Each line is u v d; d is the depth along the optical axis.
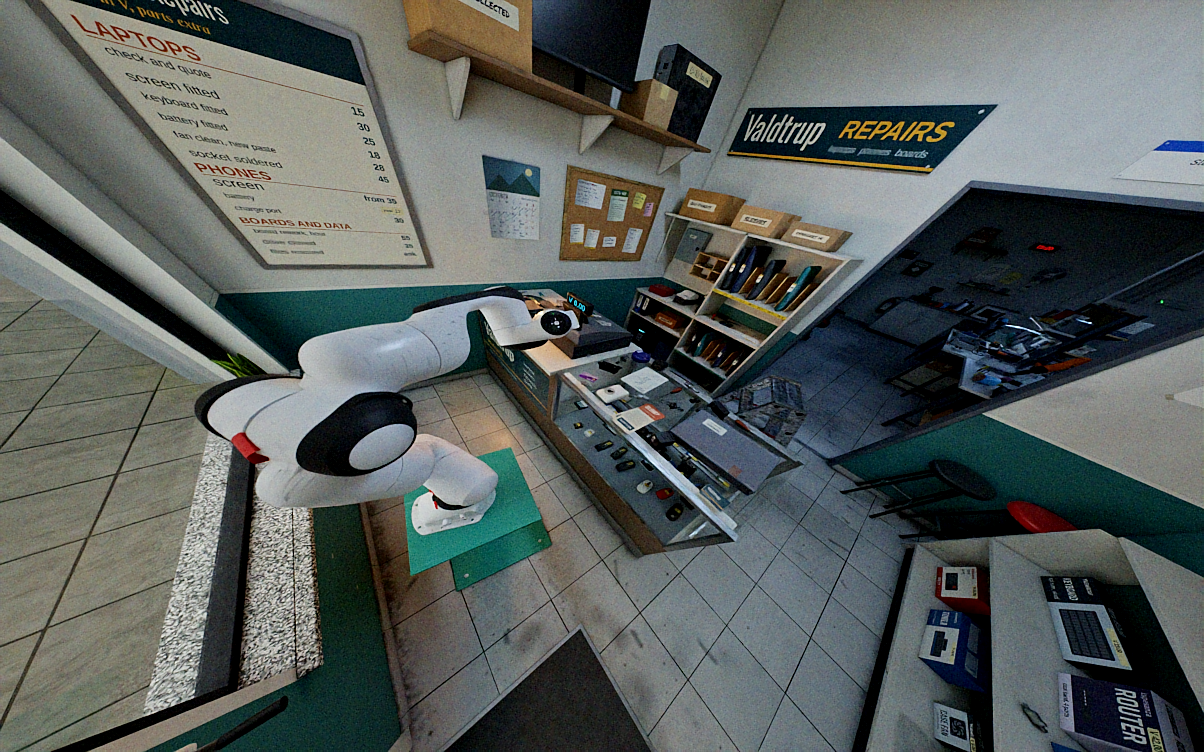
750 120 1.641
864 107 1.301
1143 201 0.939
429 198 1.226
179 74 0.734
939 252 4.693
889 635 1.265
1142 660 0.916
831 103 1.384
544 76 1.116
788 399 1.642
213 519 0.815
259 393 0.265
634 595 1.242
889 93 1.242
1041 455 1.340
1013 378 2.566
